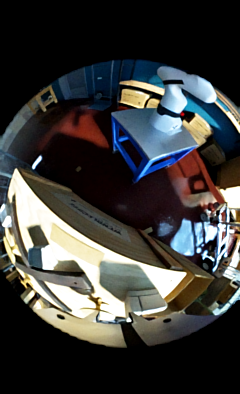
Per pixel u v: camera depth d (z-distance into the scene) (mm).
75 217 253
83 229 214
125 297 176
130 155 807
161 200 831
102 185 767
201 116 501
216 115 300
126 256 189
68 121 715
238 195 582
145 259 232
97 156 767
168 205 839
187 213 869
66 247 164
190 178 892
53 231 160
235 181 569
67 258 163
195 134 731
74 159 735
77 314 133
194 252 881
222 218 989
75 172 735
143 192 811
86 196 746
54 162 700
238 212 962
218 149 645
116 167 787
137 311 99
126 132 355
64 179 718
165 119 274
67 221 193
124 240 318
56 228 162
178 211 853
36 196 156
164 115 254
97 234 239
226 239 676
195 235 883
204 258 878
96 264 172
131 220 789
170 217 839
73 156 733
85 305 153
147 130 340
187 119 662
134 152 814
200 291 250
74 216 254
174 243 839
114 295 173
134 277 183
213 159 853
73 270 163
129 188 796
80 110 738
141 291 176
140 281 184
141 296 155
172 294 216
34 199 154
